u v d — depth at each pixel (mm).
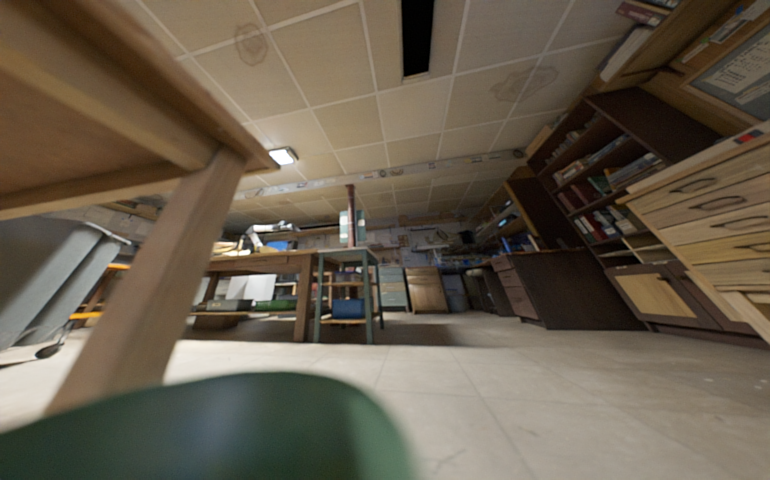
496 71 1525
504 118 1946
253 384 178
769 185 562
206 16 1180
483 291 2514
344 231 2443
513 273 1656
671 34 1037
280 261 1591
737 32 943
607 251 1495
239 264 1667
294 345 1176
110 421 137
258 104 1730
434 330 1500
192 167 352
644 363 751
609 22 1260
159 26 1217
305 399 166
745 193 602
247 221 4413
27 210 496
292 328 1782
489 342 1114
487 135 2163
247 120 1884
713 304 946
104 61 244
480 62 1461
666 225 793
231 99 1677
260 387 177
